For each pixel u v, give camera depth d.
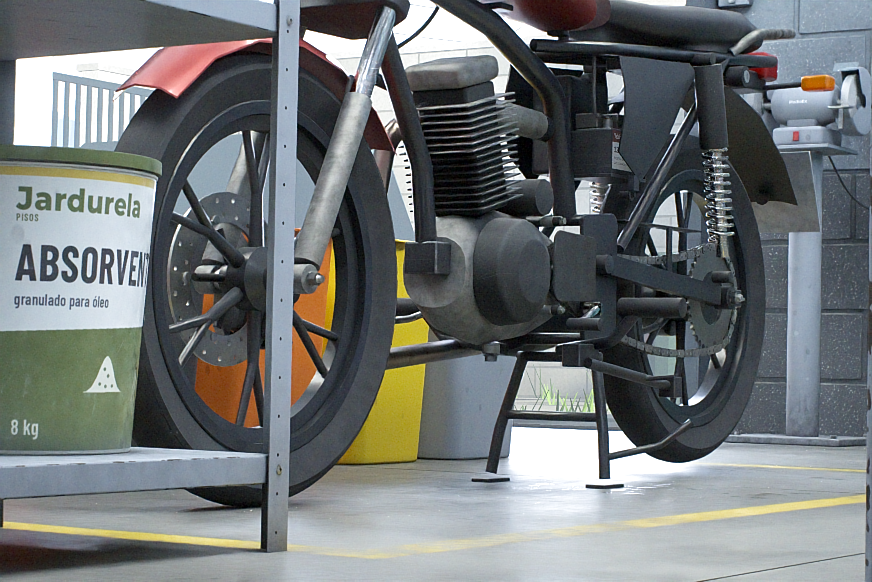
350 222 3.004
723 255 3.799
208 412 2.738
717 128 3.751
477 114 3.229
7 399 2.025
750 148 4.177
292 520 2.592
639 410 3.727
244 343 2.902
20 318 2.024
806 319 5.764
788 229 4.277
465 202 3.223
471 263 3.200
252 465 2.131
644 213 3.609
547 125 3.484
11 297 2.022
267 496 2.147
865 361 5.941
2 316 2.021
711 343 3.896
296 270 2.783
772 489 3.494
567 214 3.538
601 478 3.442
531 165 3.684
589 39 3.646
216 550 2.160
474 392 4.363
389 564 2.047
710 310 3.905
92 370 2.064
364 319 3.011
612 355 3.682
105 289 2.071
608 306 3.519
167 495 3.021
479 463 4.213
